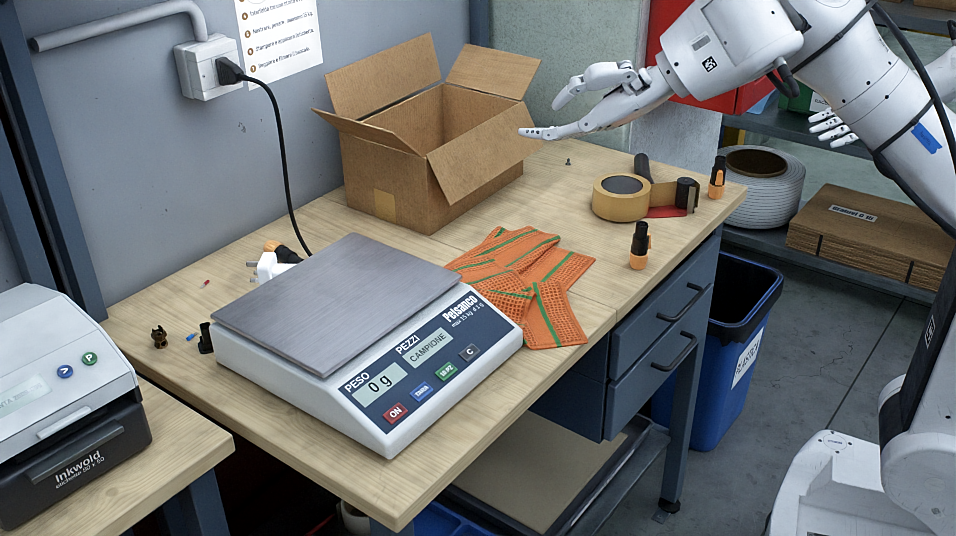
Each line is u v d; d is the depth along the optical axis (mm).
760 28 830
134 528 1712
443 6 1779
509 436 2008
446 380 1129
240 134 1460
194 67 1296
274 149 1531
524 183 1695
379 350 1129
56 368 987
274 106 1279
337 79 1527
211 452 1087
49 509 1006
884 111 864
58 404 966
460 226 1555
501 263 1433
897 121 863
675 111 1984
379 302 1196
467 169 1506
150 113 1308
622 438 1997
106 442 1030
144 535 1740
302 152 1588
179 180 1389
